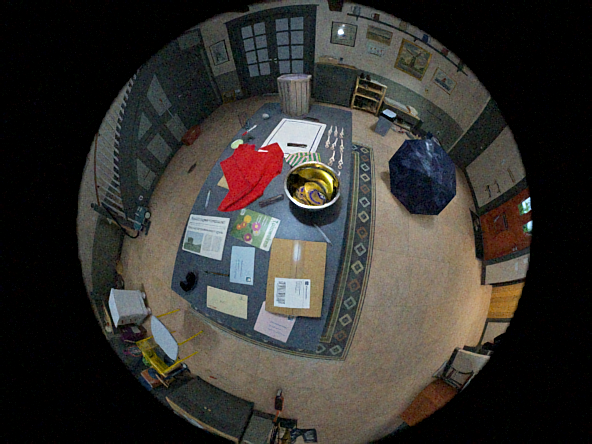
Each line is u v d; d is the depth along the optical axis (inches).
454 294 43.20
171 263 49.39
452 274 47.26
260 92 94.23
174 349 21.20
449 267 48.73
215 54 36.98
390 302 45.99
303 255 18.10
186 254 21.86
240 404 21.85
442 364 25.51
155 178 62.54
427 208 49.81
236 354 38.26
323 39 34.37
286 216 24.35
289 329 18.51
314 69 64.45
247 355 38.60
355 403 26.40
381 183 63.00
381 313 44.73
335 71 56.93
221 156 29.40
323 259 17.96
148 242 51.99
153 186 62.38
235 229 23.50
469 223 57.24
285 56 55.17
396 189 57.39
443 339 34.27
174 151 72.37
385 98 67.74
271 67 66.15
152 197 62.28
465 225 56.67
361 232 55.02
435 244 53.15
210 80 62.95
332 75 61.78
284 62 61.47
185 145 77.17
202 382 25.41
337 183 21.54
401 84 52.19
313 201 22.37
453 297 42.70
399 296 46.53
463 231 55.26
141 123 28.06
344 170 27.57
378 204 59.29
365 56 41.25
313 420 21.24
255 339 41.41
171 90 34.46
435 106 51.23
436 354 31.15
